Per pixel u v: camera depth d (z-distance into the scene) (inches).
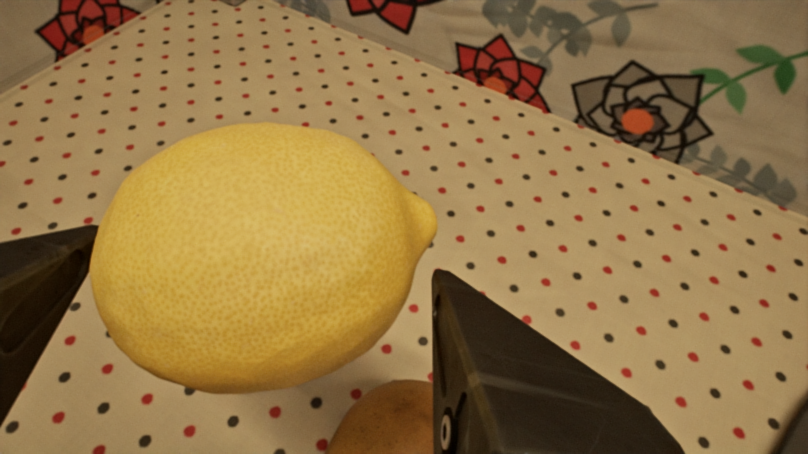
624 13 12.02
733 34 11.11
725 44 11.33
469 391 2.91
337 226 3.52
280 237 3.38
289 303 3.44
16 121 13.99
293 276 3.41
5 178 12.77
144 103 14.63
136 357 3.69
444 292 4.15
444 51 15.59
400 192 4.20
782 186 12.86
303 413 9.65
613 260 12.03
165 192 3.50
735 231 12.70
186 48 16.25
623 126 14.09
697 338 10.91
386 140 14.13
